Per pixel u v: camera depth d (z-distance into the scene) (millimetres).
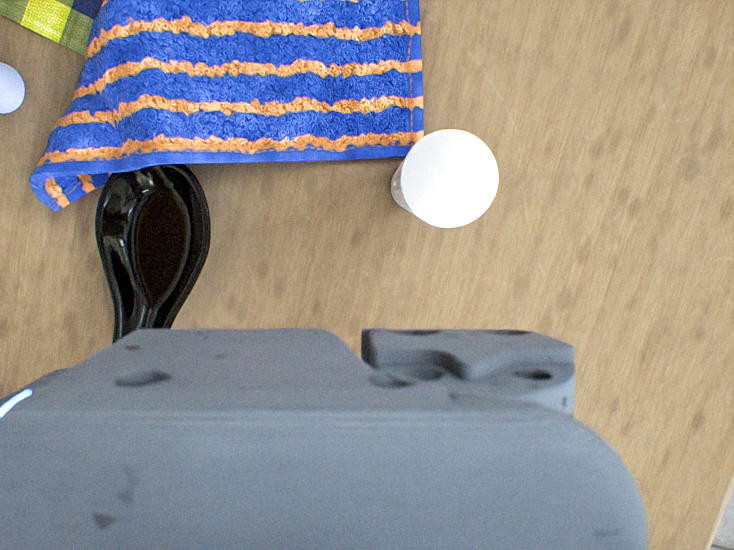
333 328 221
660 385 219
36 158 216
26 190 218
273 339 52
